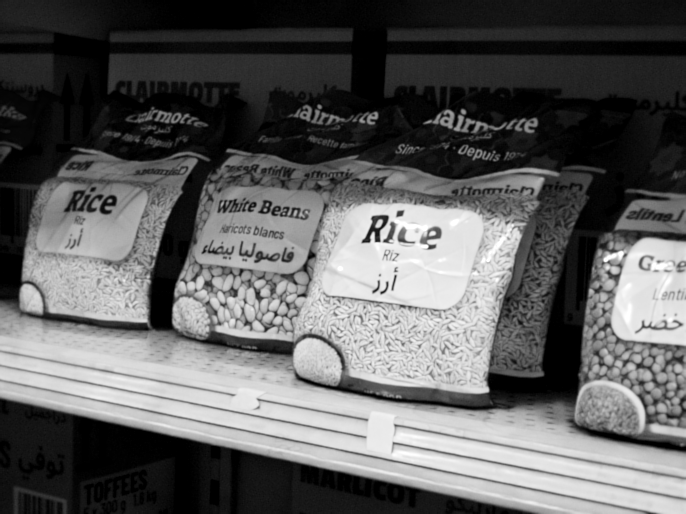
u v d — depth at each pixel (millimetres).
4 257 1297
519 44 971
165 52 1162
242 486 1426
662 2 1129
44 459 1336
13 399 920
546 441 721
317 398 812
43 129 1254
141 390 870
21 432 1352
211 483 1439
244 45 1114
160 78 1167
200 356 937
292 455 785
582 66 943
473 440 737
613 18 1155
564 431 746
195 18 1338
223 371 886
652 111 917
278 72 1097
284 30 1090
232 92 1123
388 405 799
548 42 957
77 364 907
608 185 938
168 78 1162
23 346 951
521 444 720
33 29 1560
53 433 1326
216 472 1432
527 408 804
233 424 821
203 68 1139
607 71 934
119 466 1367
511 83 975
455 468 734
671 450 710
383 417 770
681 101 905
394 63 1032
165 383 864
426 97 1017
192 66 1146
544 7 1191
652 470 678
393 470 754
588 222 948
